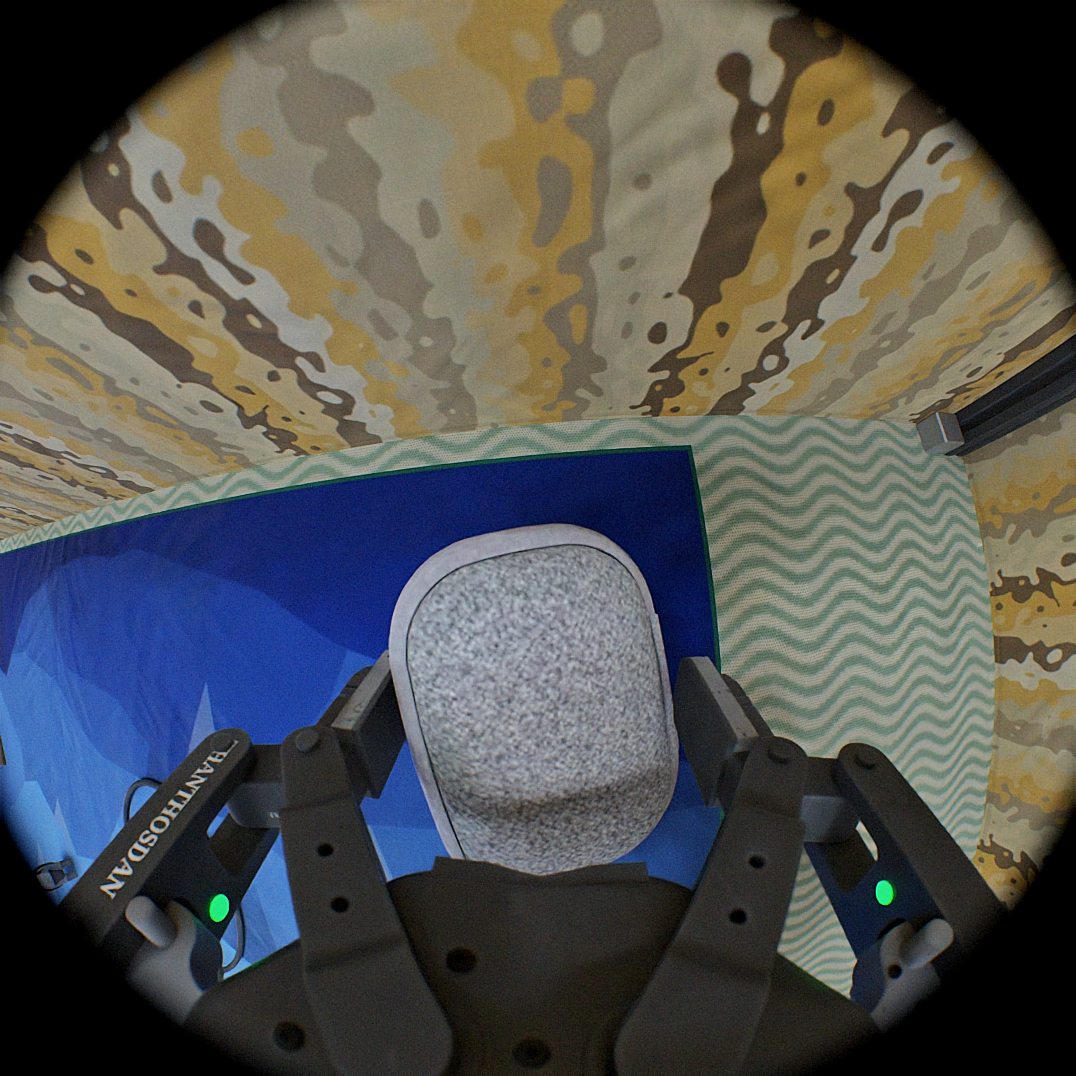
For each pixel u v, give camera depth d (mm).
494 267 126
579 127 73
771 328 159
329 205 88
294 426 218
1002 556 198
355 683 96
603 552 106
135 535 260
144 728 228
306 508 252
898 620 217
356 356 166
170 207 66
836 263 112
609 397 226
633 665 93
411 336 159
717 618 227
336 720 76
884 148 58
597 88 61
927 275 102
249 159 63
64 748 226
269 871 205
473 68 54
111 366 119
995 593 206
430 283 130
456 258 120
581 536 104
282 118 55
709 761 80
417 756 86
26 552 274
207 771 53
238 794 58
